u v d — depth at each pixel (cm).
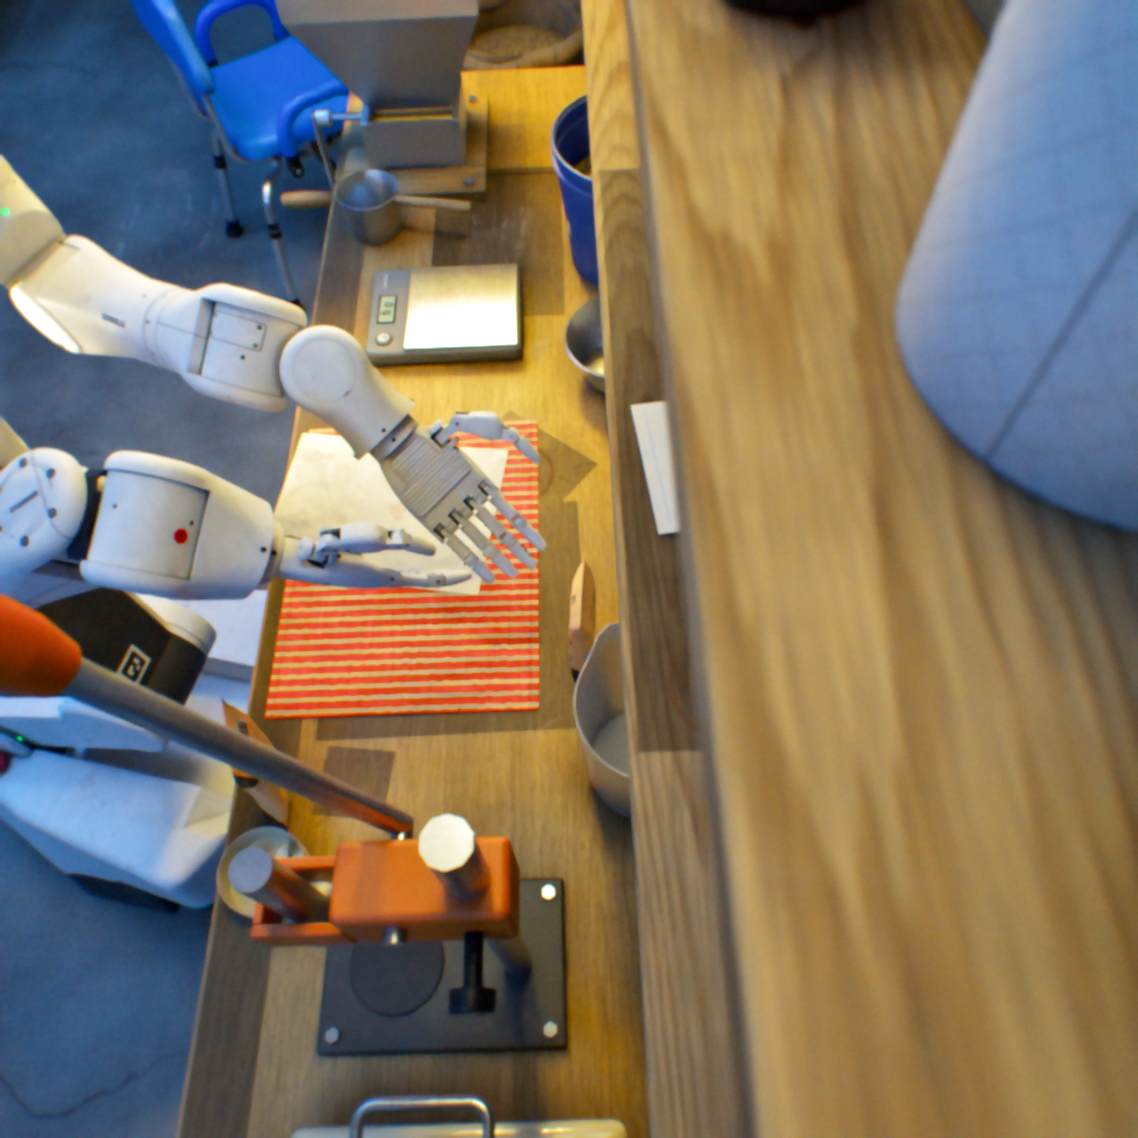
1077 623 17.3
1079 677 16.7
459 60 126.4
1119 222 14.1
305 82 229.5
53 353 249.8
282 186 283.7
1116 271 14.5
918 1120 13.2
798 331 21.4
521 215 139.2
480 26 223.2
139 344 84.6
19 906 174.3
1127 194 13.7
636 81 28.0
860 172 24.3
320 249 268.0
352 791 50.0
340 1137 72.1
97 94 312.8
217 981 84.8
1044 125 14.6
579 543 108.3
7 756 150.0
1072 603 17.5
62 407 239.5
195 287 261.4
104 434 234.2
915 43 27.3
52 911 173.6
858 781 15.8
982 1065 13.6
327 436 117.8
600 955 84.9
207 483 64.6
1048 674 16.7
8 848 180.1
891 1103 13.4
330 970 84.2
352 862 52.0
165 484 62.5
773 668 17.0
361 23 117.7
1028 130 15.0
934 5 28.3
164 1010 164.0
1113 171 13.7
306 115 220.7
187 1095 80.1
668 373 21.8
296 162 216.1
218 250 269.3
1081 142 14.0
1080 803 15.5
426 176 142.0
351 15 116.6
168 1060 159.9
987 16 27.1
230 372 77.3
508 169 145.0
